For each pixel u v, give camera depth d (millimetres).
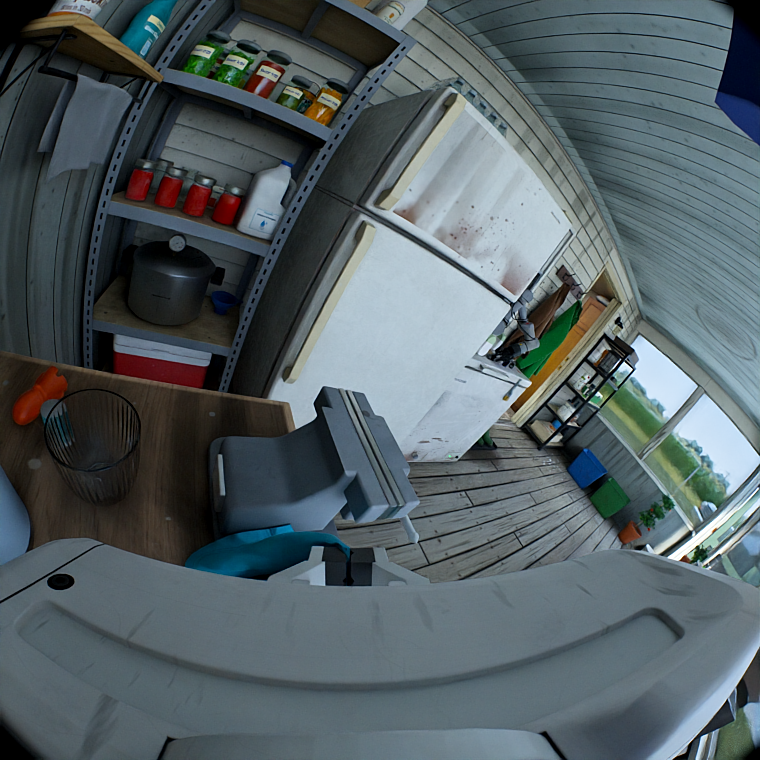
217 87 443
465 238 776
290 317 858
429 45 725
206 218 770
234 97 487
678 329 2357
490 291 967
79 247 517
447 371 1156
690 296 1588
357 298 790
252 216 794
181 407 321
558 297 2043
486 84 922
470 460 2394
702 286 1316
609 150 980
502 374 1573
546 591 63
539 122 1127
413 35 674
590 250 1975
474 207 713
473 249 812
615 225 1722
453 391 1542
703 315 1605
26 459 145
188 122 680
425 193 644
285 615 54
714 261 990
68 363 652
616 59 396
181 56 394
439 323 968
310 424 283
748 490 1650
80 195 396
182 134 706
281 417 412
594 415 3611
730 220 637
